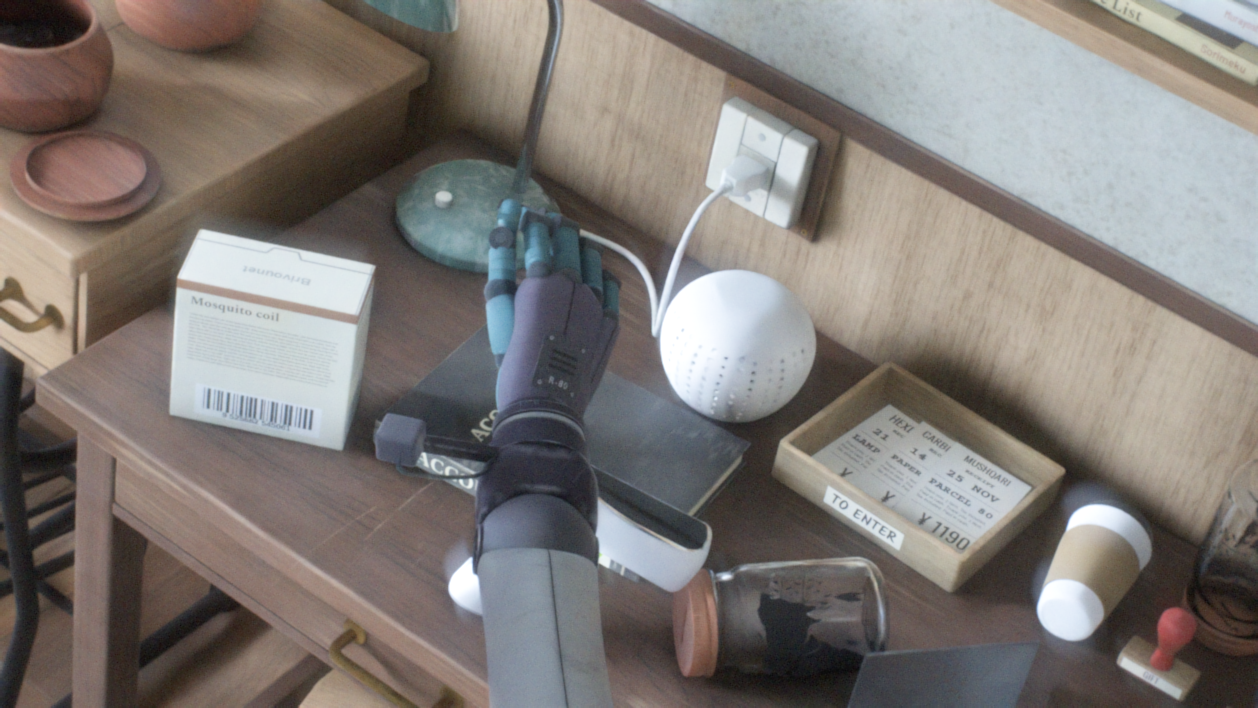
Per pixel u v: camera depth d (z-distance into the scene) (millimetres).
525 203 2005
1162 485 1853
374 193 2026
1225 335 1756
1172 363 1797
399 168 2060
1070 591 1719
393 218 2004
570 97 2038
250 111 1984
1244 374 1763
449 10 1795
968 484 1848
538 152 2089
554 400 1540
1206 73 1462
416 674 1709
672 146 1995
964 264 1871
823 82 1877
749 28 1896
